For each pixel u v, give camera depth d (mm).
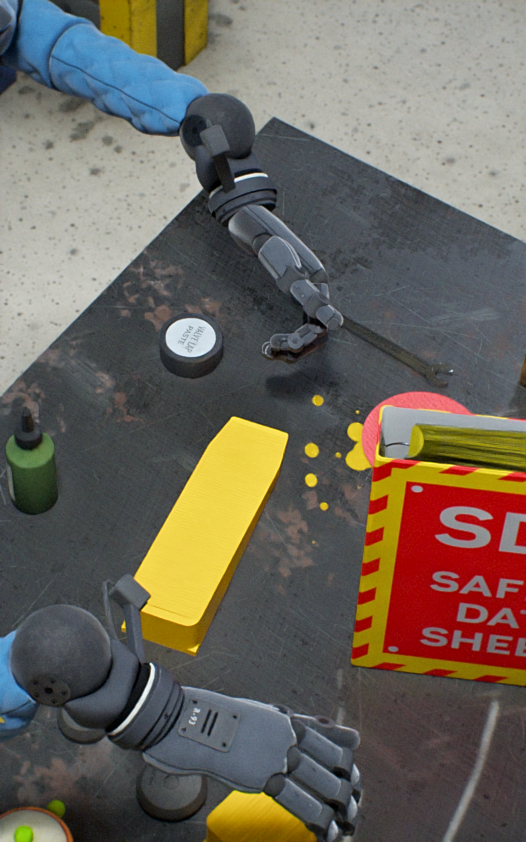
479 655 1816
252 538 1937
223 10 3625
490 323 2098
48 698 1483
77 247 3291
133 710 1491
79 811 1767
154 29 3379
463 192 3381
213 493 1937
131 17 3296
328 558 1925
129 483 1971
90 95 2074
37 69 2103
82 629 1481
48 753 1799
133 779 1786
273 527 1945
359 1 3647
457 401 2038
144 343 2072
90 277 3254
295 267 1936
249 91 3507
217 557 1881
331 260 2143
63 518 1945
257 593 1901
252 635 1874
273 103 3492
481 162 3422
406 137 3452
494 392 2046
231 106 1987
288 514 1954
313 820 1517
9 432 2003
